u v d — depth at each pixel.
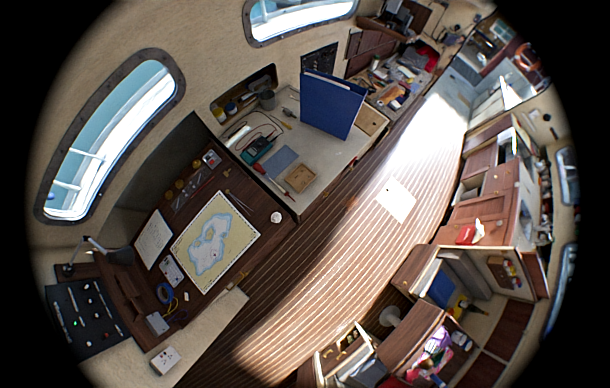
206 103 0.547
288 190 0.696
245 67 0.541
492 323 0.552
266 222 0.647
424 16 0.477
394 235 1.435
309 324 1.260
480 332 0.592
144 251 0.595
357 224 1.460
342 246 1.418
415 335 0.670
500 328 0.464
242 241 0.624
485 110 1.388
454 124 1.787
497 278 0.564
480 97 1.707
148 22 0.150
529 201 0.593
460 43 0.787
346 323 1.258
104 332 0.206
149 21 0.150
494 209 0.783
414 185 1.547
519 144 0.796
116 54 0.149
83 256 0.313
